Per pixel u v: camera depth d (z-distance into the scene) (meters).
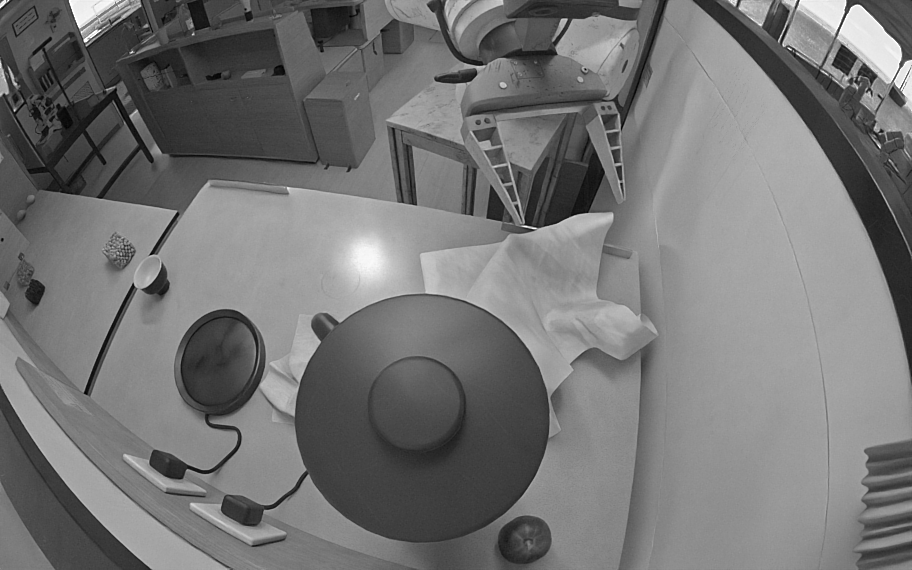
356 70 2.113
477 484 0.159
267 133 1.826
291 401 0.446
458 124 0.744
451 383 0.168
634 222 0.725
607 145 0.273
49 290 0.539
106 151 2.328
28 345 0.381
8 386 0.183
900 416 0.091
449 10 0.258
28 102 1.013
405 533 0.146
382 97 2.422
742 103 0.329
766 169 0.288
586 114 0.285
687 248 0.470
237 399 0.449
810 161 0.215
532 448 0.168
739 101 0.336
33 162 1.079
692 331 0.416
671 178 0.553
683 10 0.482
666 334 0.491
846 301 0.167
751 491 0.221
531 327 0.441
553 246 0.513
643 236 0.660
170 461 0.295
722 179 0.384
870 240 0.144
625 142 0.860
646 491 0.413
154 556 0.151
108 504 0.174
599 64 0.521
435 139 0.731
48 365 0.393
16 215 0.667
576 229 0.503
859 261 0.155
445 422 0.158
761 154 0.297
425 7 0.393
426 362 0.173
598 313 0.494
